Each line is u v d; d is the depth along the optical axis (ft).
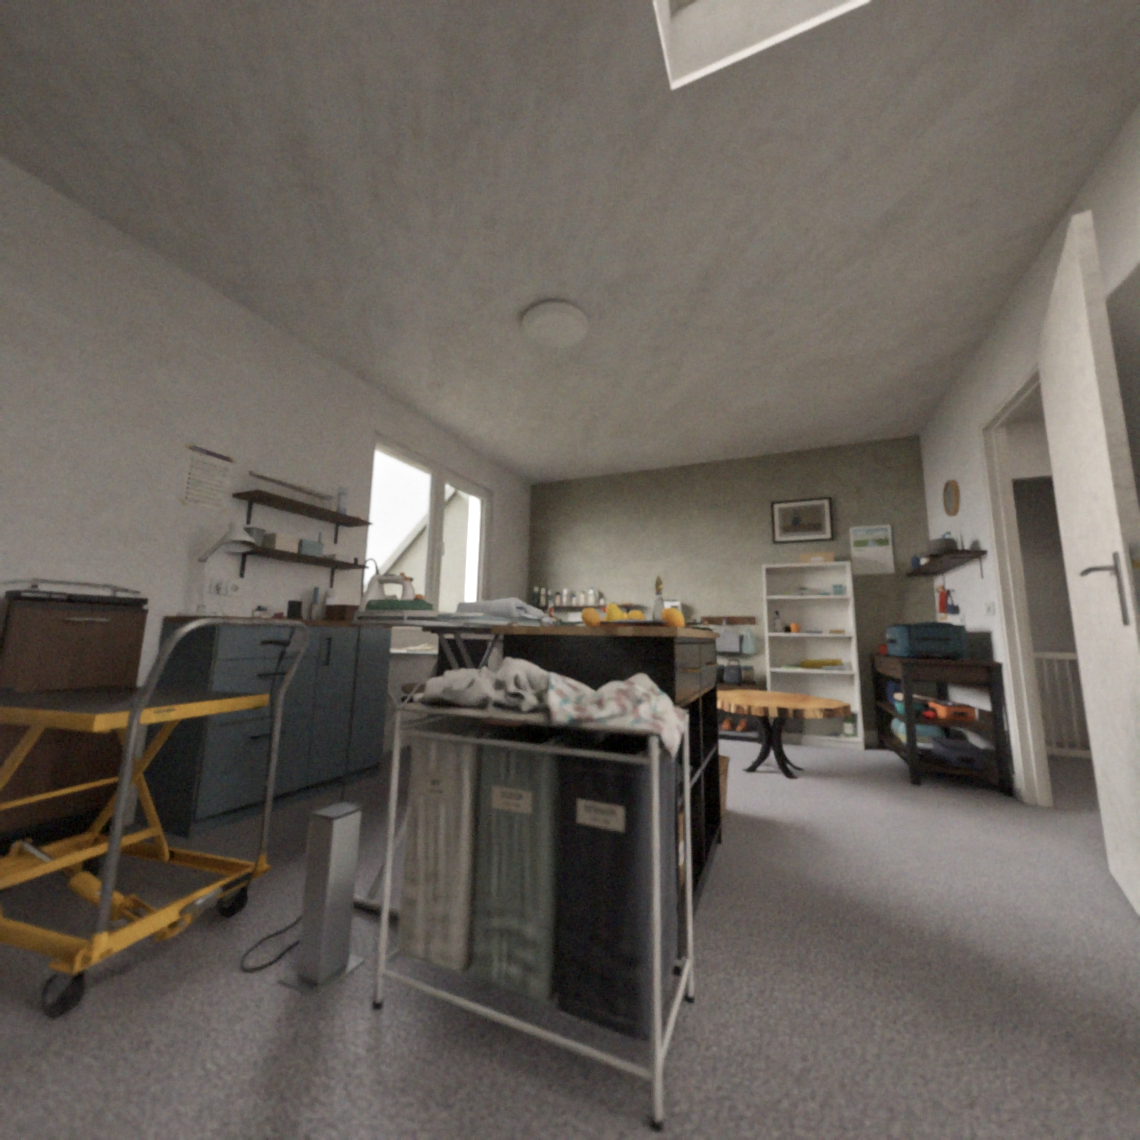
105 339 6.920
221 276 8.011
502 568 16.399
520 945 3.270
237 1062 3.113
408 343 9.730
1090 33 4.690
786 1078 3.061
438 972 3.951
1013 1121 2.829
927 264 7.504
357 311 8.799
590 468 16.691
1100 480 4.672
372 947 4.253
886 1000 3.742
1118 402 4.400
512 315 8.826
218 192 6.492
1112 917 4.974
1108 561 4.684
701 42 5.119
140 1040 3.275
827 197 6.401
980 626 10.054
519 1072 3.065
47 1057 3.145
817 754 11.812
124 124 5.662
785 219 6.739
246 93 5.304
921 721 9.525
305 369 9.828
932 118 5.437
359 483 10.955
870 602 13.483
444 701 3.877
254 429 8.812
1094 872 5.950
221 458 8.262
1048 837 6.997
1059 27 4.645
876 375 10.613
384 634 9.571
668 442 14.379
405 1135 2.676
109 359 6.950
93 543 6.693
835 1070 3.126
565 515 17.758
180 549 7.646
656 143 5.740
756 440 14.134
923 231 6.909
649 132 5.618
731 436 13.885
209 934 4.411
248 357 8.775
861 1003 3.704
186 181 6.347
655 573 16.073
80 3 4.597
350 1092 2.919
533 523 18.260
